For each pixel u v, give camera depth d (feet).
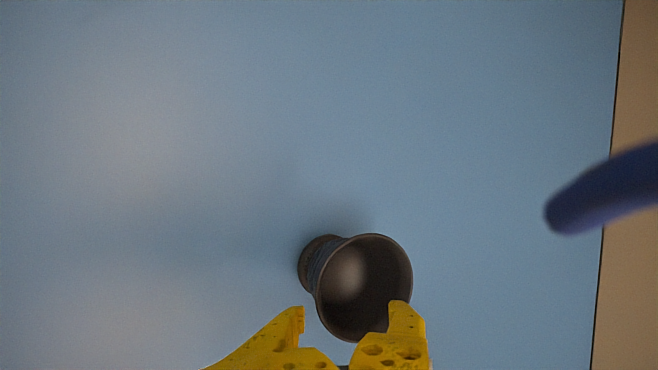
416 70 0.872
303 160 0.789
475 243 0.986
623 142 1.128
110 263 0.671
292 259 0.799
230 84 0.720
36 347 0.640
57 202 0.633
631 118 1.109
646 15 1.074
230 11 0.709
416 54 0.868
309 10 0.765
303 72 0.772
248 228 0.758
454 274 0.969
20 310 0.627
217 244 0.738
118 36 0.644
